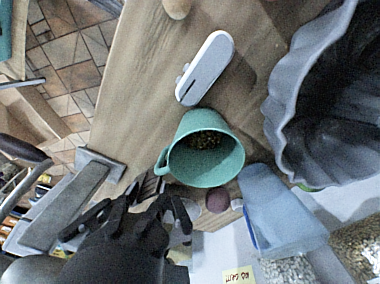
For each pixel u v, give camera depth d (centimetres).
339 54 14.8
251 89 18.0
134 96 17.8
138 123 20.3
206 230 47.1
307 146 23.0
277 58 15.8
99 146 22.6
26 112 99.6
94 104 100.6
